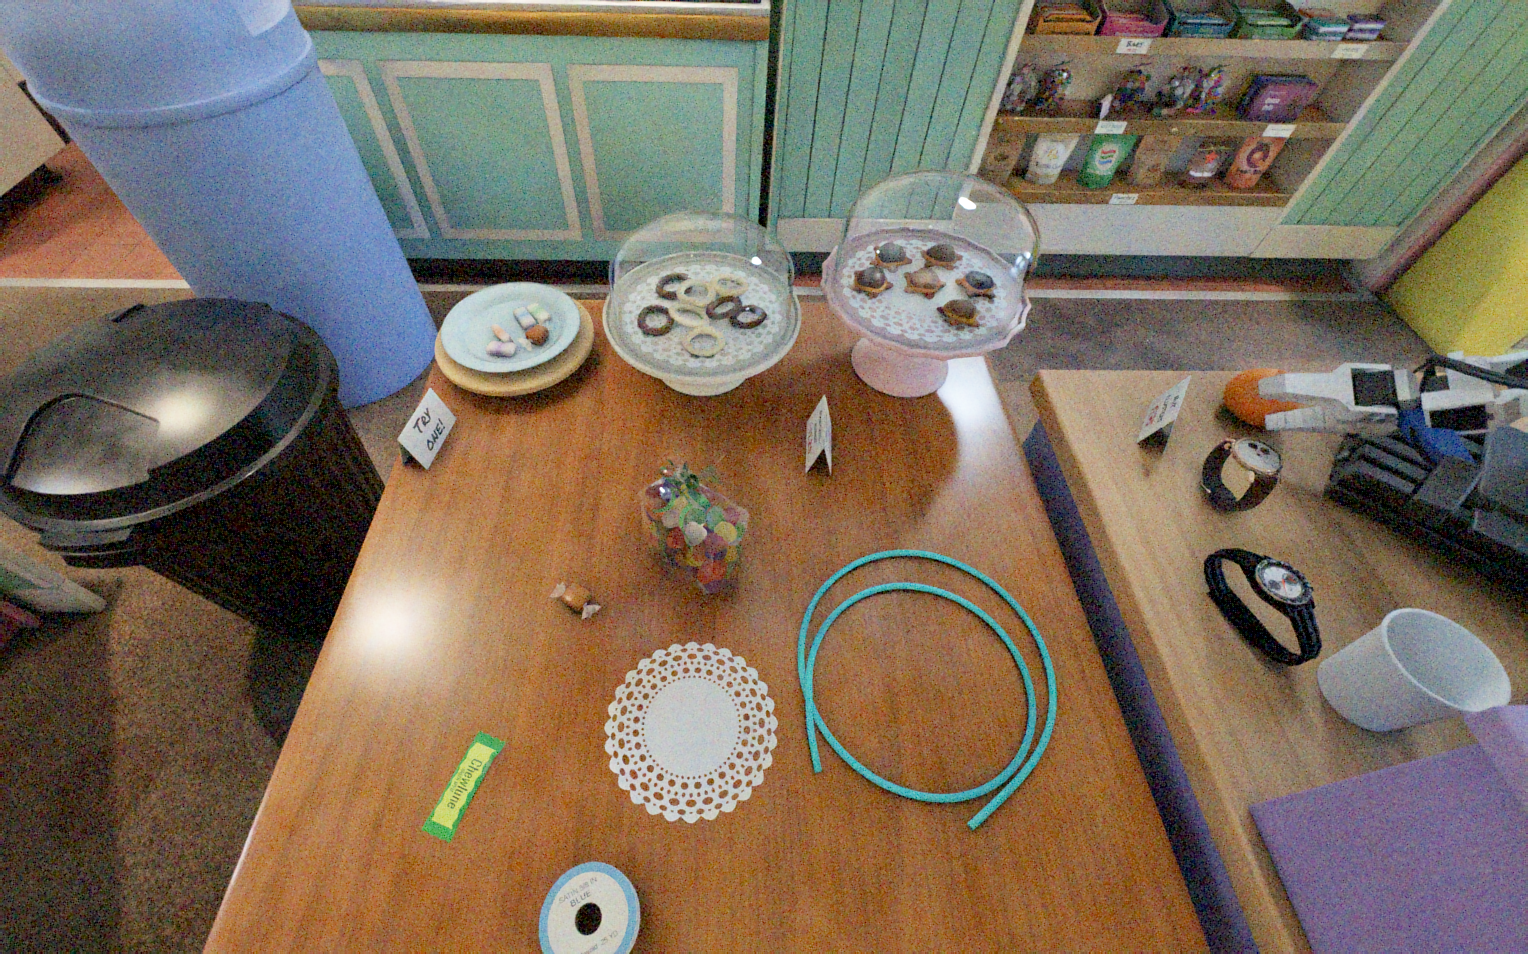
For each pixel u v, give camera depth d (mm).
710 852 431
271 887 413
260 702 1217
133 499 830
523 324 694
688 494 464
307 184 1294
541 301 725
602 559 565
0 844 1067
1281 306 2035
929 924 410
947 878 425
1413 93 1647
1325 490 575
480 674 501
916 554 570
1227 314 2004
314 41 1459
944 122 1689
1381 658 421
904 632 530
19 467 823
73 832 1080
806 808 449
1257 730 450
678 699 492
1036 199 1850
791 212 1889
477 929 403
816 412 645
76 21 977
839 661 514
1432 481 478
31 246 2072
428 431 623
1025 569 569
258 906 407
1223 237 1963
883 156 1759
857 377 713
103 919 1009
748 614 537
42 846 1067
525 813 443
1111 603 563
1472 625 503
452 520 586
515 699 490
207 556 968
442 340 672
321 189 1323
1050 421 644
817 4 1474
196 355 910
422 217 1807
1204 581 521
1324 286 2106
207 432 855
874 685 503
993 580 562
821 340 749
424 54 1483
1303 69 1722
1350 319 2003
